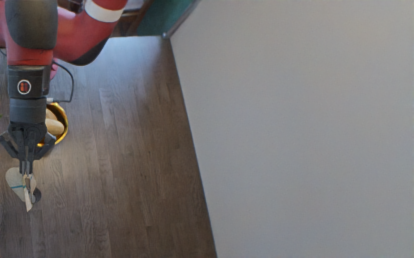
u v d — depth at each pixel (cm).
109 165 103.7
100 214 100.3
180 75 109.1
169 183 102.2
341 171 56.9
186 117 107.0
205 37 93.4
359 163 53.5
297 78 64.4
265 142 74.7
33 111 44.9
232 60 83.2
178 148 104.7
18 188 67.4
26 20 37.5
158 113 107.4
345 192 56.5
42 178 102.9
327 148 59.3
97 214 100.3
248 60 77.5
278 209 72.5
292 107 66.3
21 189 65.2
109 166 103.6
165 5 162.3
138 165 103.6
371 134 51.1
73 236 98.9
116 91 109.2
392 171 48.4
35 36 38.4
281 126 69.7
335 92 56.7
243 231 84.8
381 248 50.8
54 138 49.0
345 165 56.1
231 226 89.6
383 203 50.1
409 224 46.5
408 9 43.8
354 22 51.8
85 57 75.6
